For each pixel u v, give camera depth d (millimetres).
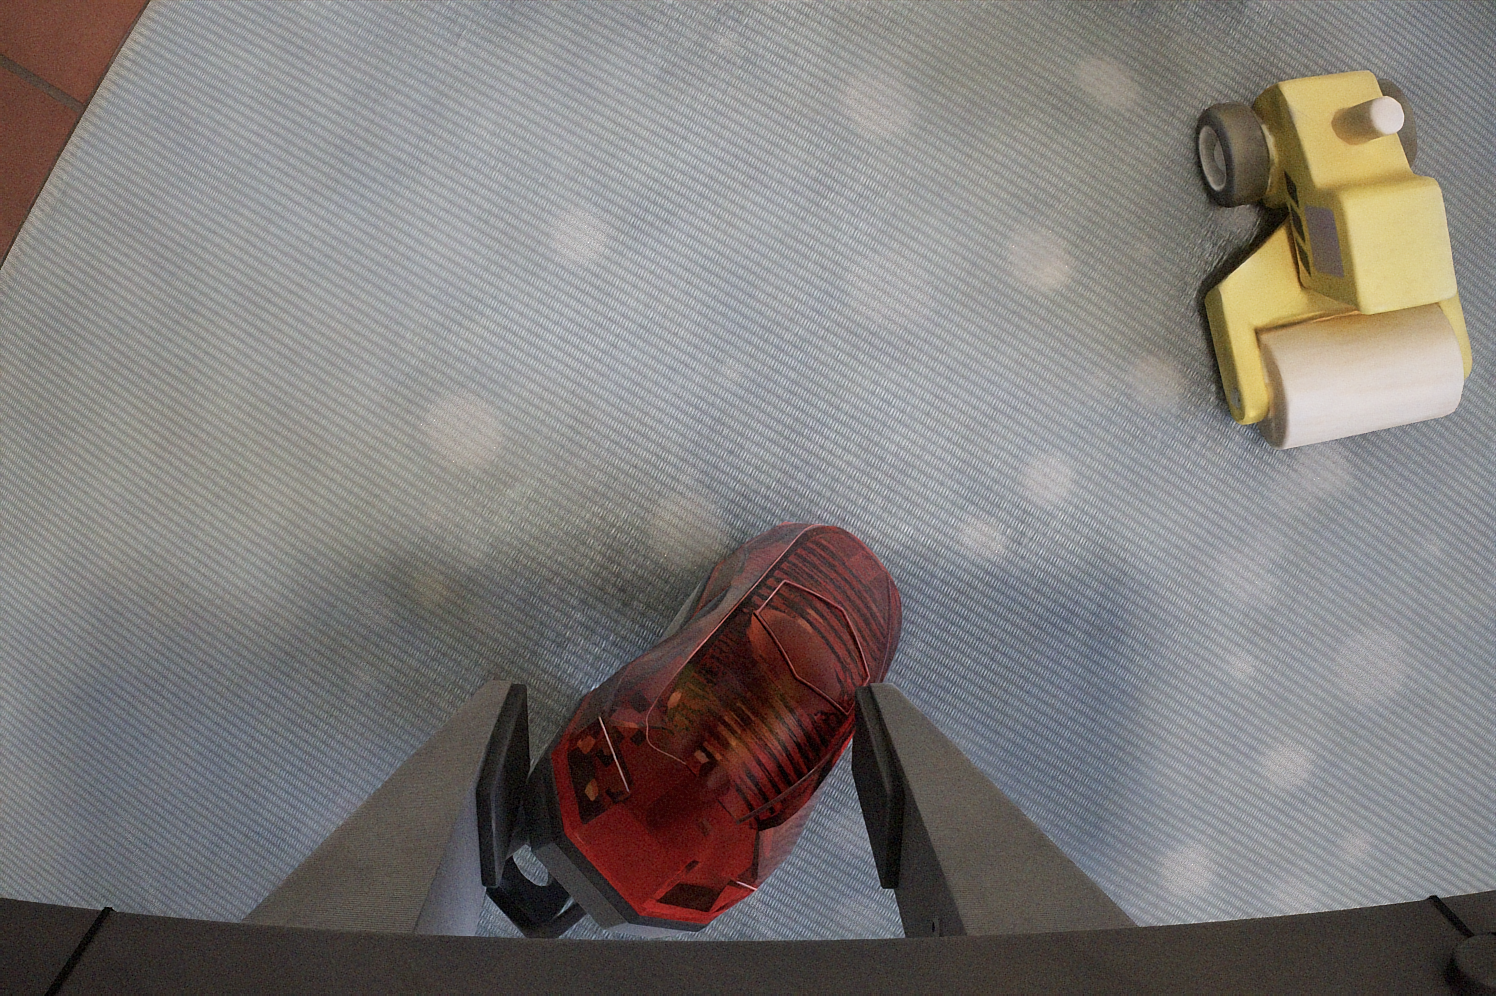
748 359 224
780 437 224
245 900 230
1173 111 220
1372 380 200
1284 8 218
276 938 72
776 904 227
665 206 223
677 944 73
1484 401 220
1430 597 221
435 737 152
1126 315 221
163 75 225
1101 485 223
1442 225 182
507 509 226
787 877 227
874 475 224
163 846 231
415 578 227
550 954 72
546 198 224
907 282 222
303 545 227
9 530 229
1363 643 222
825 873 227
